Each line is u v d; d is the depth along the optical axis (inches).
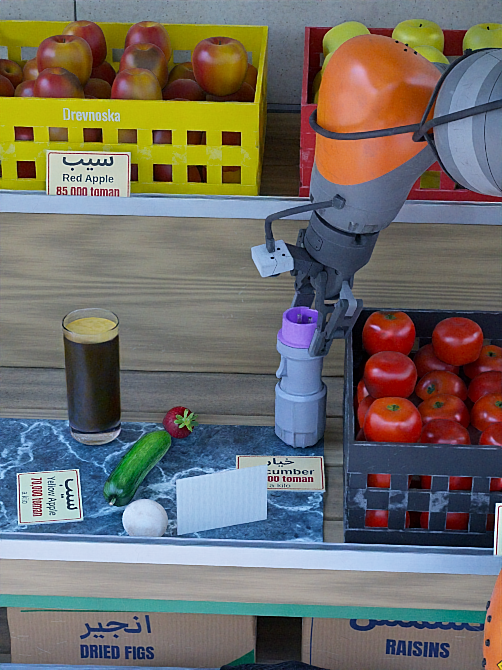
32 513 69.54
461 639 91.26
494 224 75.74
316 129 64.56
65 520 69.10
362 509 66.40
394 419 65.47
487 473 65.30
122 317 79.04
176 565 65.60
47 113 76.89
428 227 76.03
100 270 77.88
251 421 76.53
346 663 92.85
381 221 66.66
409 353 76.07
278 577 65.64
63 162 76.18
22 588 66.50
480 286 77.36
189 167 78.78
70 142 77.58
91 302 78.73
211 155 77.53
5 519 69.29
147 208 76.16
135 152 77.63
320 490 71.25
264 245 68.86
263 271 68.05
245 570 65.55
